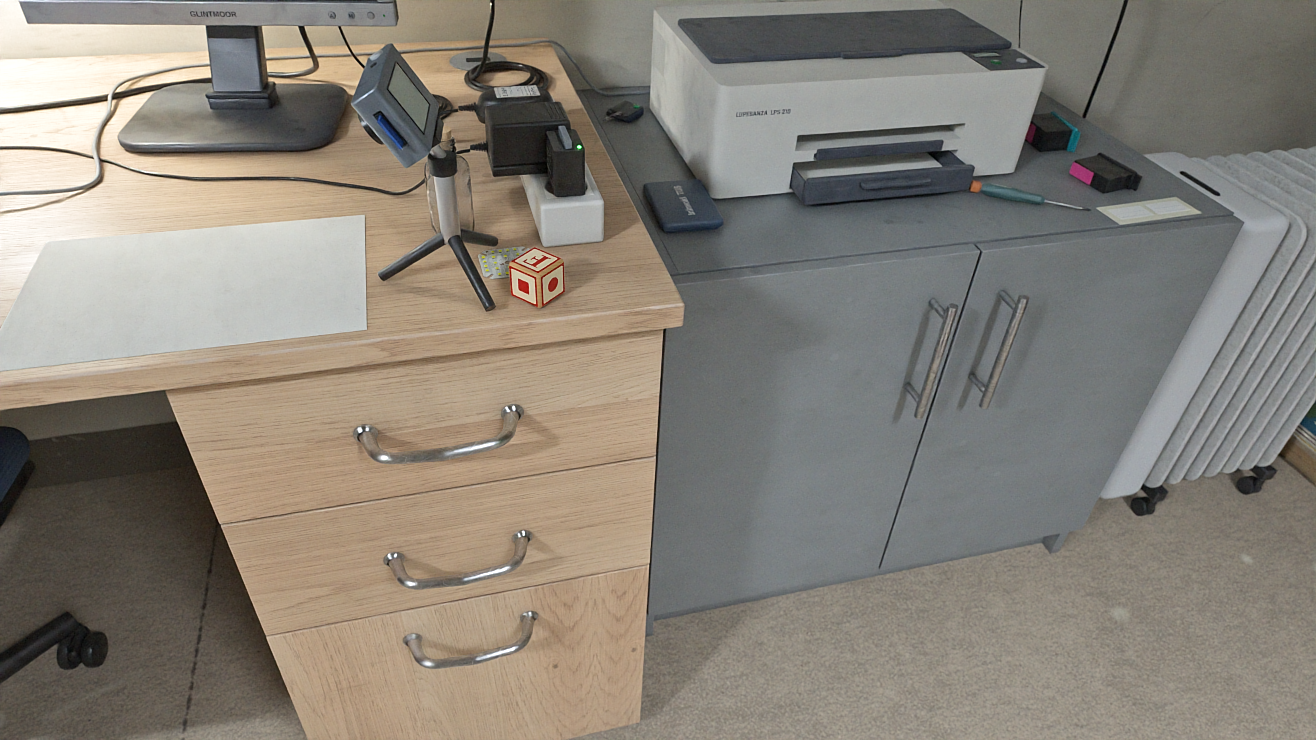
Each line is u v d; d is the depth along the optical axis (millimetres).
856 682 1288
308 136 929
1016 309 1007
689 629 1347
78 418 1450
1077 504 1384
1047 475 1310
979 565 1472
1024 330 1092
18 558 1396
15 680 1232
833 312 988
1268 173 1316
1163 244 1061
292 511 788
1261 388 1419
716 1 1296
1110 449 1311
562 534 905
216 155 911
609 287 748
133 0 891
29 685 1227
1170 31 1542
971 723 1245
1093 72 1554
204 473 736
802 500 1190
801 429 1098
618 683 1114
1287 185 1289
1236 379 1370
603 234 801
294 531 804
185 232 786
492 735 1112
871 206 1058
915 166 1116
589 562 946
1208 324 1263
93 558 1402
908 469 1209
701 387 1007
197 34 1143
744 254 956
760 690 1271
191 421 701
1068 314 1096
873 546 1306
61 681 1234
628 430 837
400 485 803
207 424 707
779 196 1068
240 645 1291
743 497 1152
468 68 1134
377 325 690
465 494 832
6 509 982
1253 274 1220
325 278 738
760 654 1318
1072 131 1195
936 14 1184
